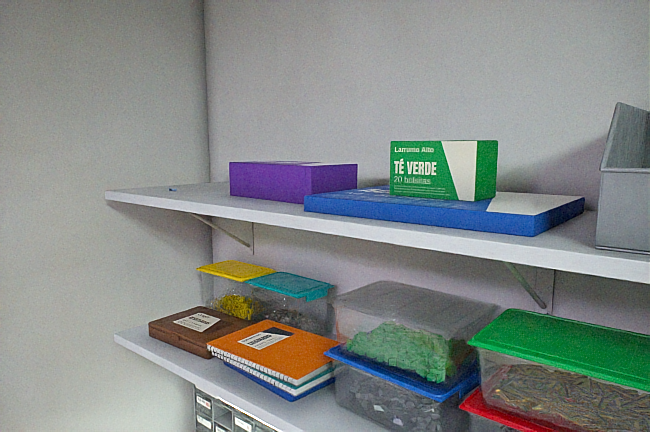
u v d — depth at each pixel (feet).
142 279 3.754
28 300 3.175
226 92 3.860
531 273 2.477
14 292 3.111
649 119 1.989
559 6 2.265
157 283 3.853
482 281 2.650
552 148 2.348
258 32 3.552
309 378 2.454
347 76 3.081
